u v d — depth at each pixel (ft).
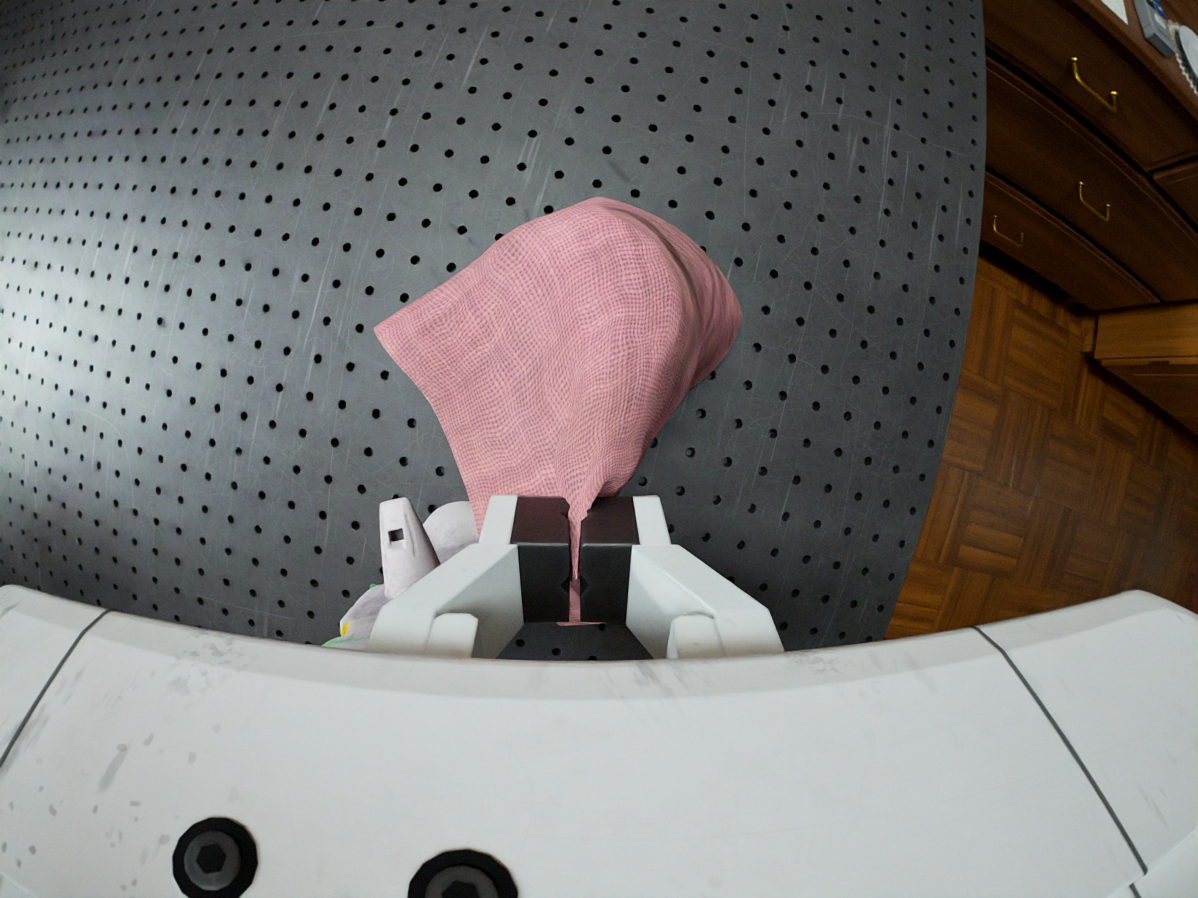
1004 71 1.585
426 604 0.222
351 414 1.059
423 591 0.231
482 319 0.355
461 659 0.171
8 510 1.029
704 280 0.627
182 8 0.912
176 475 1.052
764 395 1.091
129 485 1.047
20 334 0.982
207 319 1.021
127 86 0.929
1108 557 3.925
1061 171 1.998
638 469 1.095
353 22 0.962
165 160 0.969
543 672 0.166
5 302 0.966
